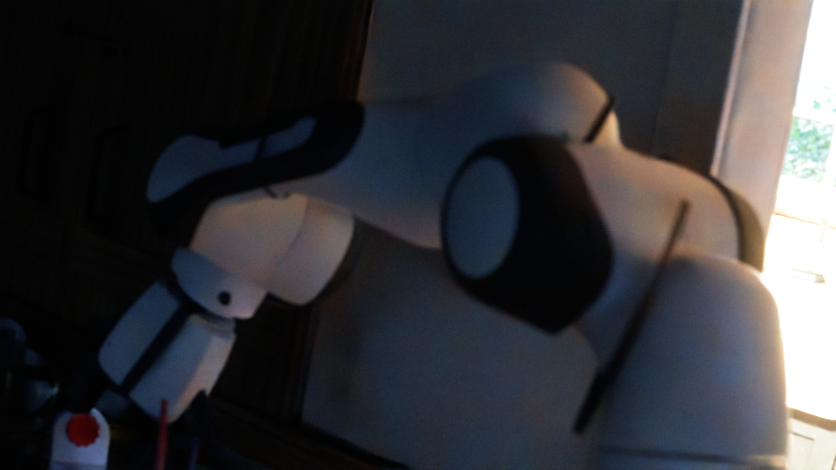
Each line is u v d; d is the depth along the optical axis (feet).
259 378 5.192
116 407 5.879
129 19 5.691
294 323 5.079
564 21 4.471
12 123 6.211
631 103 4.314
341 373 5.067
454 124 3.090
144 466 4.274
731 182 4.166
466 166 2.765
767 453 2.487
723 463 2.451
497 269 2.645
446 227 2.776
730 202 2.909
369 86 4.992
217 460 5.480
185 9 5.471
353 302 5.032
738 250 2.873
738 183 4.201
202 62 5.404
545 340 4.511
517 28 4.588
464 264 2.716
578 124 2.975
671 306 2.529
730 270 2.558
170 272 5.464
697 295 2.518
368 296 4.988
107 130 5.600
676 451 2.464
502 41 4.626
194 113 5.429
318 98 5.013
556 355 4.483
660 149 4.196
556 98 2.974
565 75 3.019
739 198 2.934
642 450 2.496
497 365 4.630
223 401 5.221
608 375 2.547
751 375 2.486
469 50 4.712
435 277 4.797
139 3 5.652
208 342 4.175
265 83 5.183
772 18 4.142
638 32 4.298
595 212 2.618
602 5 4.381
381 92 4.956
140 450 5.229
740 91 4.100
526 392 4.555
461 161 3.071
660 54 4.249
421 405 4.832
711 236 2.814
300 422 5.202
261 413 5.185
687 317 2.510
